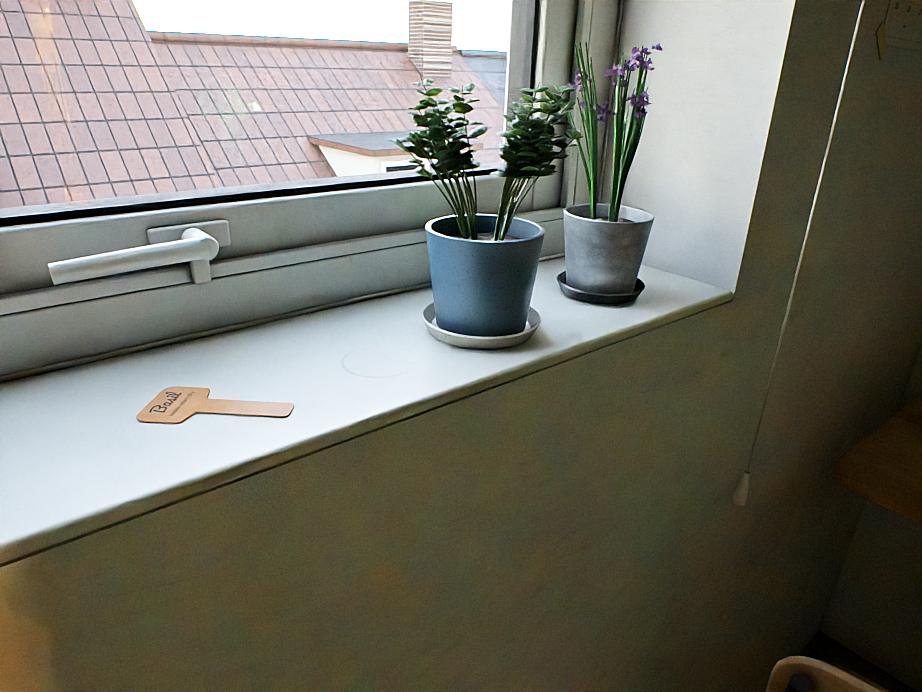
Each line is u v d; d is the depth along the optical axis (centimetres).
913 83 81.7
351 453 42.2
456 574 54.2
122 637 35.9
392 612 50.5
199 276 51.0
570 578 67.3
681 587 89.0
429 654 55.7
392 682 53.6
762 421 87.3
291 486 40.0
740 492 69.6
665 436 70.2
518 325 53.9
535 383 52.2
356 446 42.3
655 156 72.8
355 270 61.2
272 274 55.9
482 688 63.5
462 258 49.7
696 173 69.3
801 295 81.2
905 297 111.3
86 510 32.7
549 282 69.8
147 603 36.2
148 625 36.8
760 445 89.9
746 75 62.6
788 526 112.5
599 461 62.9
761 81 61.7
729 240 68.2
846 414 112.1
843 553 149.6
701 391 72.1
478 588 57.0
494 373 48.9
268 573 41.1
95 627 34.7
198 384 45.8
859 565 150.8
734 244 67.8
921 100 85.4
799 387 92.1
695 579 91.5
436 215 66.9
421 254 65.6
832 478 120.5
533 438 54.6
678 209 72.1
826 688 58.1
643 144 73.6
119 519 33.5
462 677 60.4
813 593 143.6
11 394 43.6
